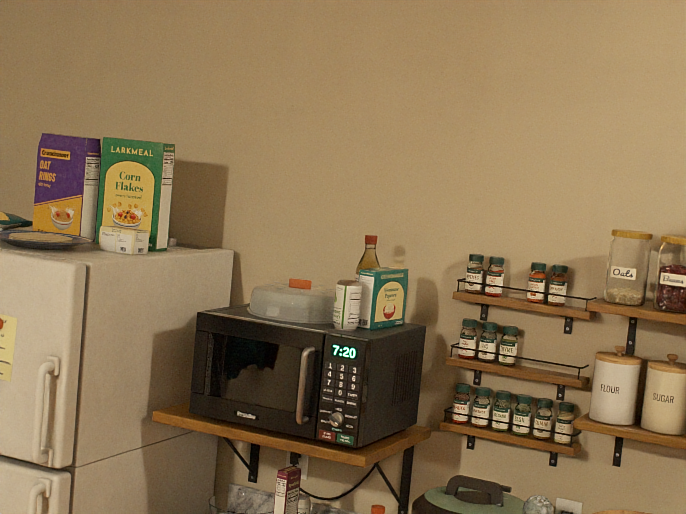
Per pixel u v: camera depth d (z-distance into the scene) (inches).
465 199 135.90
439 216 137.30
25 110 161.08
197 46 149.52
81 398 125.16
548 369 132.84
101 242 135.34
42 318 123.19
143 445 135.76
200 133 149.94
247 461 149.38
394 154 139.23
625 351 129.00
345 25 141.03
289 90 144.49
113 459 131.18
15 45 161.26
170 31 151.05
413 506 125.15
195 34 149.56
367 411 124.67
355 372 123.10
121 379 130.64
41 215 143.27
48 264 122.59
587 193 130.10
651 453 128.57
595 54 129.02
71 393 123.55
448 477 138.37
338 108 141.92
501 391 133.88
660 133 126.57
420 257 138.50
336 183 142.49
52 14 158.48
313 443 126.32
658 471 128.35
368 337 124.40
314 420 125.38
